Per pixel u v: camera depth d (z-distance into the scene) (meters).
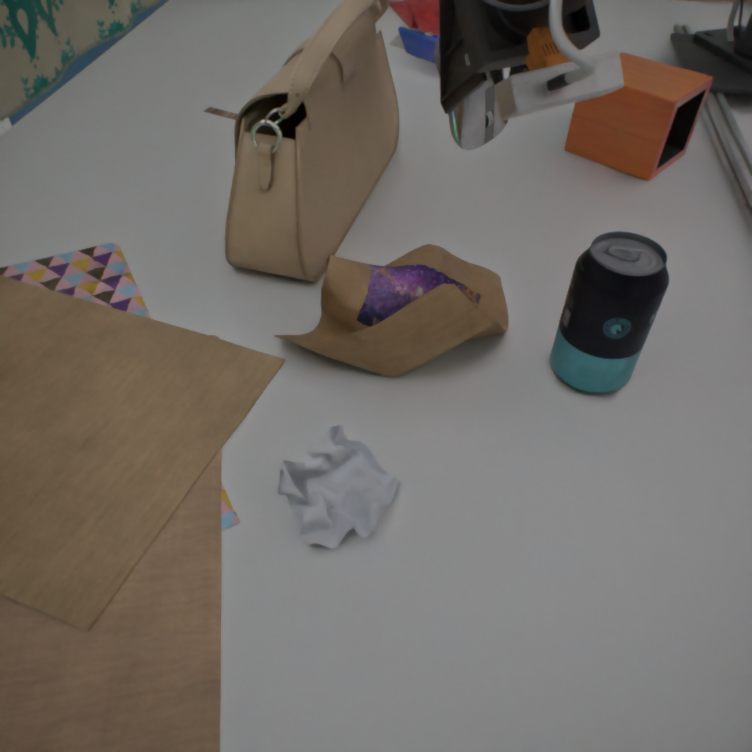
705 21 1.057
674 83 0.668
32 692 0.326
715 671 0.340
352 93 0.590
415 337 0.437
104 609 0.355
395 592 0.366
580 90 0.478
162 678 0.331
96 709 0.321
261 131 0.536
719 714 0.326
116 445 0.431
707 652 0.347
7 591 0.359
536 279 0.573
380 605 0.361
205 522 0.392
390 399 0.469
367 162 0.649
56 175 0.682
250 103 0.493
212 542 0.383
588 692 0.331
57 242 0.598
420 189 0.679
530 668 0.339
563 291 0.562
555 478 0.423
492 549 0.386
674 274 0.582
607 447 0.442
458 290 0.414
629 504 0.410
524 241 0.615
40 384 0.468
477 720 0.321
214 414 0.453
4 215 0.627
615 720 0.323
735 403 0.473
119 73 0.872
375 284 0.471
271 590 0.366
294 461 0.429
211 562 0.375
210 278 0.566
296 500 0.403
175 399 0.461
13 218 0.624
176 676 0.332
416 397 0.471
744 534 0.397
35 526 0.388
